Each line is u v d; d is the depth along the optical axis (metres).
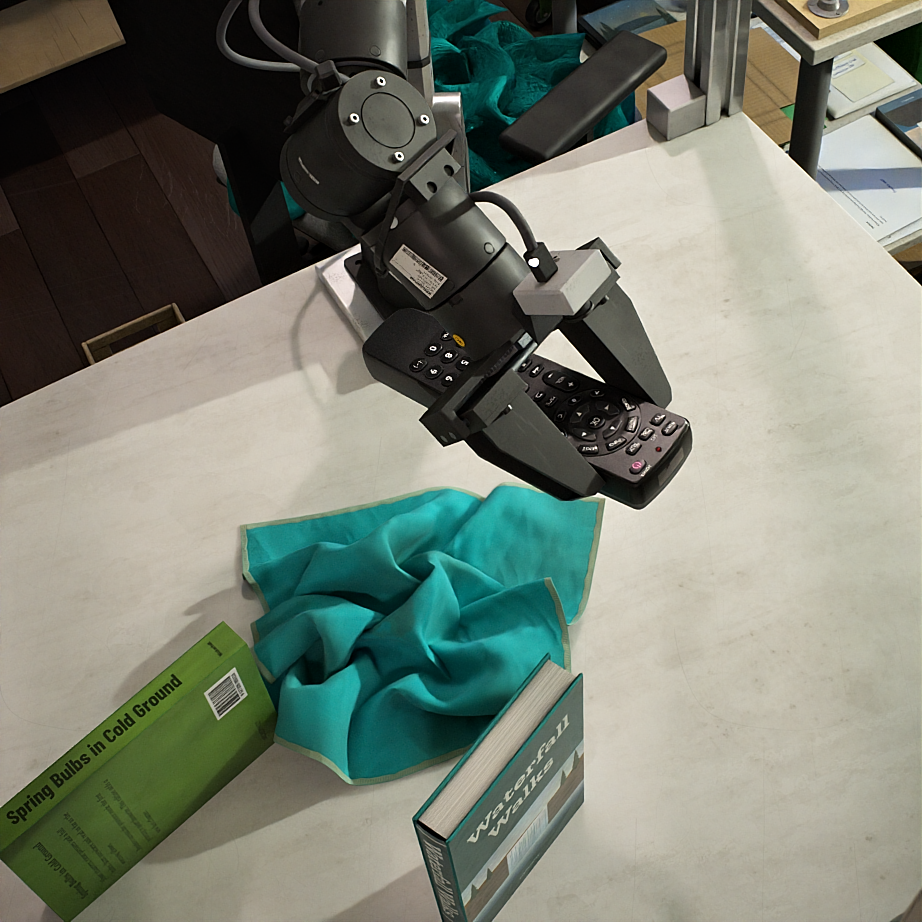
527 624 0.966
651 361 0.813
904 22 1.633
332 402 1.113
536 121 1.597
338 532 1.041
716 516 1.028
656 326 1.133
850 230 1.179
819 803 0.897
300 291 1.182
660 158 1.243
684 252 1.177
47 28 2.481
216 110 1.612
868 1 1.615
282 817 0.919
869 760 0.911
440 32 1.939
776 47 2.295
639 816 0.902
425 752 0.938
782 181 1.217
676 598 0.992
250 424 1.106
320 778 0.933
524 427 0.767
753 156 1.237
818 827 0.888
